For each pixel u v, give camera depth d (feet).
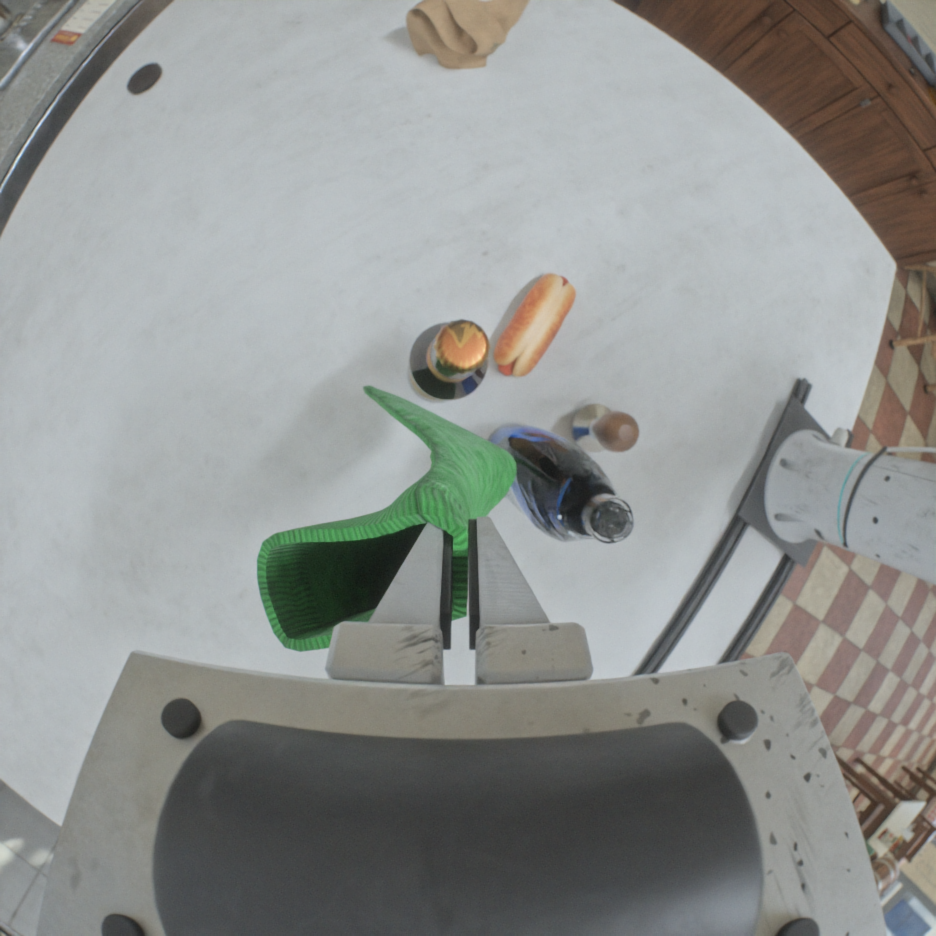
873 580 5.879
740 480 1.828
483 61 1.408
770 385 1.786
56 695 1.565
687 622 1.824
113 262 1.362
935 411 5.659
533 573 1.759
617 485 1.751
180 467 1.529
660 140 1.564
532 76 1.459
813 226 1.710
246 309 1.482
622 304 1.651
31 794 1.610
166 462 1.518
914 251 3.822
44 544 1.472
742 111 1.578
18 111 1.064
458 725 0.176
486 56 1.402
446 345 0.856
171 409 1.494
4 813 2.472
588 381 1.677
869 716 6.639
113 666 1.592
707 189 1.621
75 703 1.586
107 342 1.411
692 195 1.618
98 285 1.366
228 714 0.170
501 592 0.294
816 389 1.828
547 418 1.678
